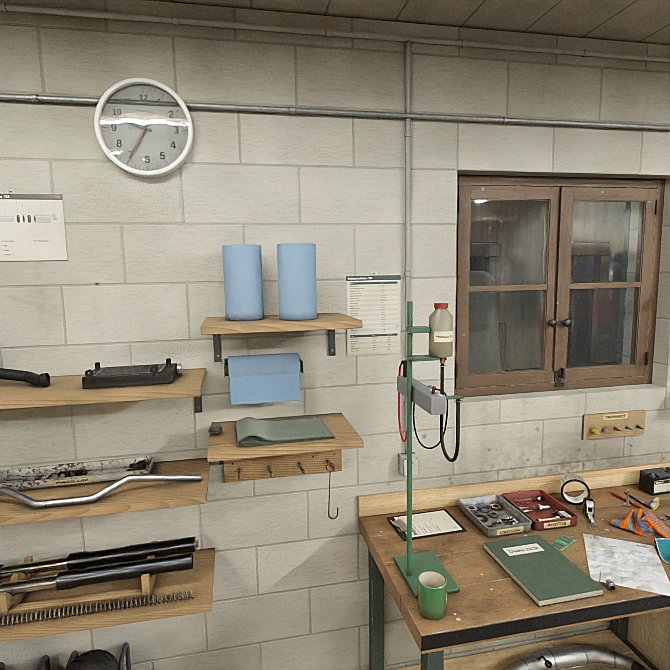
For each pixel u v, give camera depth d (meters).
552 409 2.008
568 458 2.052
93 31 1.516
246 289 1.510
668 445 2.148
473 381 1.999
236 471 1.751
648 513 1.773
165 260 1.638
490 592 1.421
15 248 1.540
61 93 1.519
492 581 1.474
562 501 1.968
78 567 1.569
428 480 1.933
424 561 1.558
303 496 1.837
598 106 1.886
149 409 1.686
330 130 1.695
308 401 1.796
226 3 1.561
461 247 1.918
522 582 1.432
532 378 2.052
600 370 2.114
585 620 1.354
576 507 1.917
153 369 1.493
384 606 1.962
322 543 1.875
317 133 1.688
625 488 2.074
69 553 1.691
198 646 1.825
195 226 1.645
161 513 1.738
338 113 1.668
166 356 1.676
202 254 1.660
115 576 1.499
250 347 1.730
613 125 1.878
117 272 1.613
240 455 1.443
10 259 1.541
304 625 1.902
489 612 1.339
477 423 1.947
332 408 1.818
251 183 1.664
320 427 1.622
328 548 1.883
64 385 1.467
